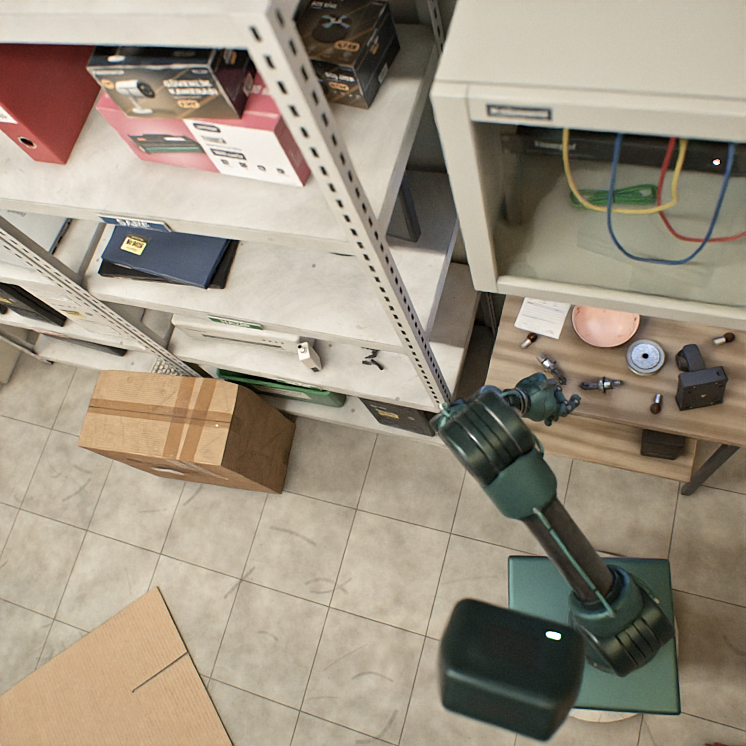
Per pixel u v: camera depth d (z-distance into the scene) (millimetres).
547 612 1384
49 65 1198
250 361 2051
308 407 2439
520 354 1650
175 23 699
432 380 1622
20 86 1150
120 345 2198
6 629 2534
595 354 1607
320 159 864
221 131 1043
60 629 2484
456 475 2334
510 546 2215
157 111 1043
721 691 1940
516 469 991
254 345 2031
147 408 2126
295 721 2187
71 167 1269
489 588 2186
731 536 2070
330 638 2250
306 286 1576
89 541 2576
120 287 1704
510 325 1681
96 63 976
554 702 649
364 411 2384
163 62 943
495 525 2248
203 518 2499
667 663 1303
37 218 1821
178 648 2347
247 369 2045
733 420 1484
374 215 1036
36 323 2297
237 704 2247
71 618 2488
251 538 2430
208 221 1147
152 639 2382
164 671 2334
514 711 663
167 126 1085
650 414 1531
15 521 2682
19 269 1806
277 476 2408
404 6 1184
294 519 2417
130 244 1682
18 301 2082
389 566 2284
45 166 1287
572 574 1083
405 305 1277
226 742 2206
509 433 973
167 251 1647
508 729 674
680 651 1999
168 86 979
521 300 1696
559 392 1453
